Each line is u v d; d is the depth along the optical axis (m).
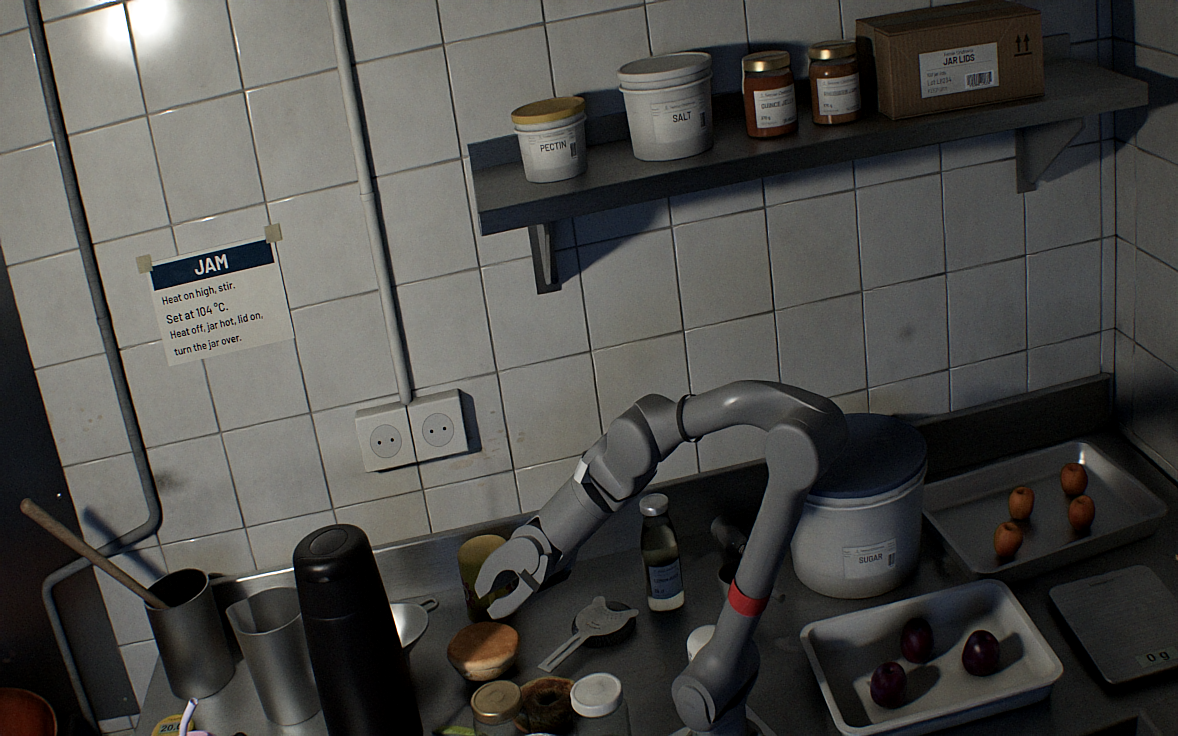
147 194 1.687
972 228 1.870
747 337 1.877
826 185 1.817
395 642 1.507
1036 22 1.555
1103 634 1.485
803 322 1.882
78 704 1.928
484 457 1.883
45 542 1.829
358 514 1.886
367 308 1.784
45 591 1.837
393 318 1.774
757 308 1.864
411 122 1.708
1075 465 1.820
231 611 1.674
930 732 1.416
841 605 1.699
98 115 1.642
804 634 1.587
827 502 1.655
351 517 1.886
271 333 1.773
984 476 1.874
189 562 1.874
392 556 1.891
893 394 1.942
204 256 1.724
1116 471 1.798
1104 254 1.916
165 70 1.636
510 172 1.679
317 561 1.432
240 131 1.678
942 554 1.762
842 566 1.689
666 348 1.865
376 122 1.701
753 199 1.809
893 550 1.678
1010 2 1.641
